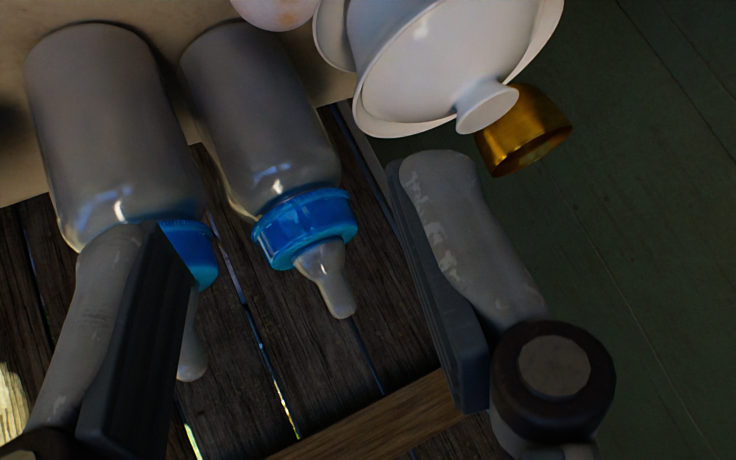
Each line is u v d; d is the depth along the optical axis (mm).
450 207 63
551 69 424
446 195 65
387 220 874
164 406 63
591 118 404
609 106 382
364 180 894
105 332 59
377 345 786
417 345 799
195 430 687
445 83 184
